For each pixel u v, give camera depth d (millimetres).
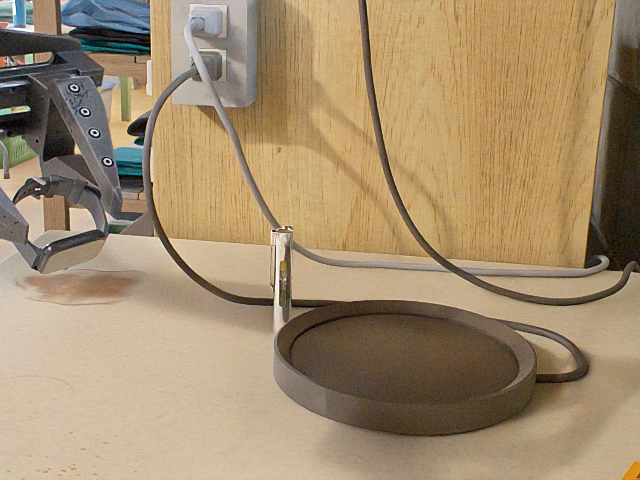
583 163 893
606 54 863
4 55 478
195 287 826
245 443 567
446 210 924
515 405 607
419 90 896
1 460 539
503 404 596
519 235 921
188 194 957
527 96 883
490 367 645
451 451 566
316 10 889
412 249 940
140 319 751
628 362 701
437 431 581
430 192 921
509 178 907
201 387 637
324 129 919
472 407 583
